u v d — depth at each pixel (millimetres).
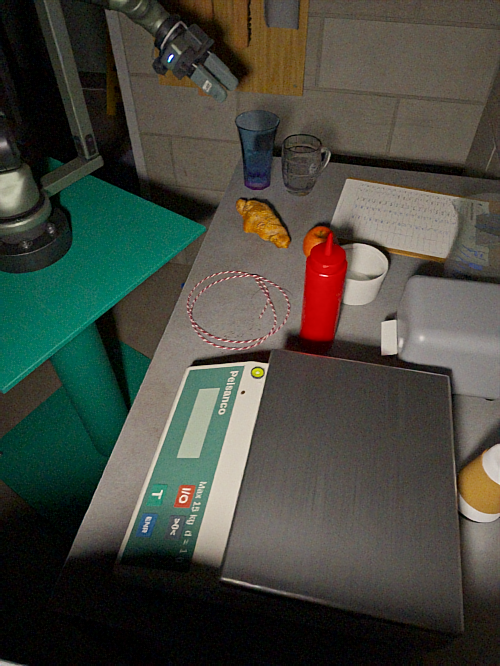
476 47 1321
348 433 534
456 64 1362
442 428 537
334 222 963
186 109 1628
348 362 598
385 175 1081
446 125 1493
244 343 768
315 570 443
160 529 520
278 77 1474
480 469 533
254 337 776
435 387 572
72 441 1592
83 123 985
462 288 659
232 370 643
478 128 1463
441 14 1281
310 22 1360
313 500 486
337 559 449
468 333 607
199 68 906
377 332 781
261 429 538
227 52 1450
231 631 511
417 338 614
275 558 450
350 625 460
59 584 542
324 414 550
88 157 1033
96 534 578
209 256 905
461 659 492
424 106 1465
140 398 702
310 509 480
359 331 783
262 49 1424
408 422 542
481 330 610
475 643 501
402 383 577
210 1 1313
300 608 455
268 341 770
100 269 945
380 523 470
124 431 668
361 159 1633
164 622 517
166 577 482
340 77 1453
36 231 931
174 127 1686
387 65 1402
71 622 570
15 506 1465
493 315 626
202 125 1660
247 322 797
